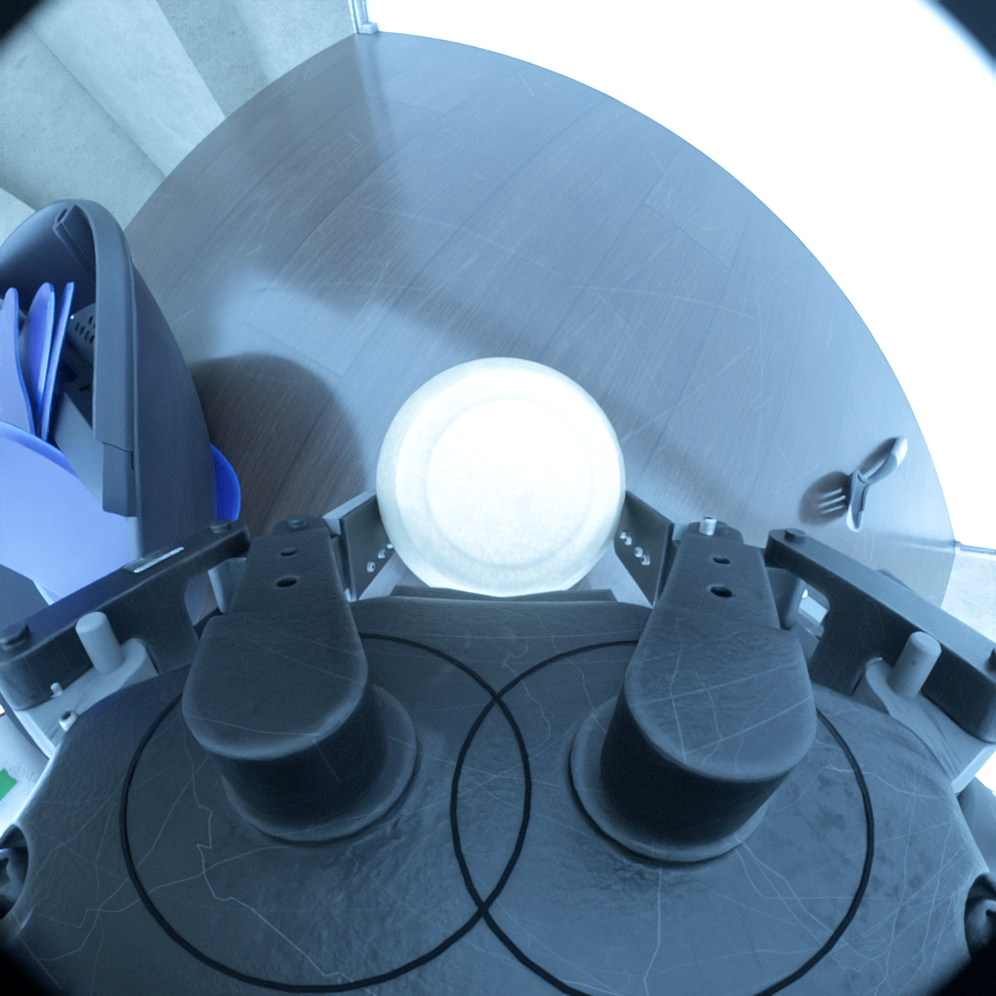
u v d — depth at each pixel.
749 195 0.273
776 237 0.278
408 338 0.247
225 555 0.056
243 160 0.216
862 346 0.299
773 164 0.214
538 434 0.086
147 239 0.209
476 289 0.250
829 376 0.291
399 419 0.087
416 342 0.248
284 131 0.218
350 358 0.244
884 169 0.108
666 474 0.271
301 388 0.241
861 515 0.284
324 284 0.238
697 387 0.271
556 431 0.086
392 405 0.249
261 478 0.241
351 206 0.235
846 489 0.282
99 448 0.068
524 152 0.246
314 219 0.233
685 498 0.273
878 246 0.192
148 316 0.097
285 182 0.226
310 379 0.242
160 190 0.204
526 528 0.086
